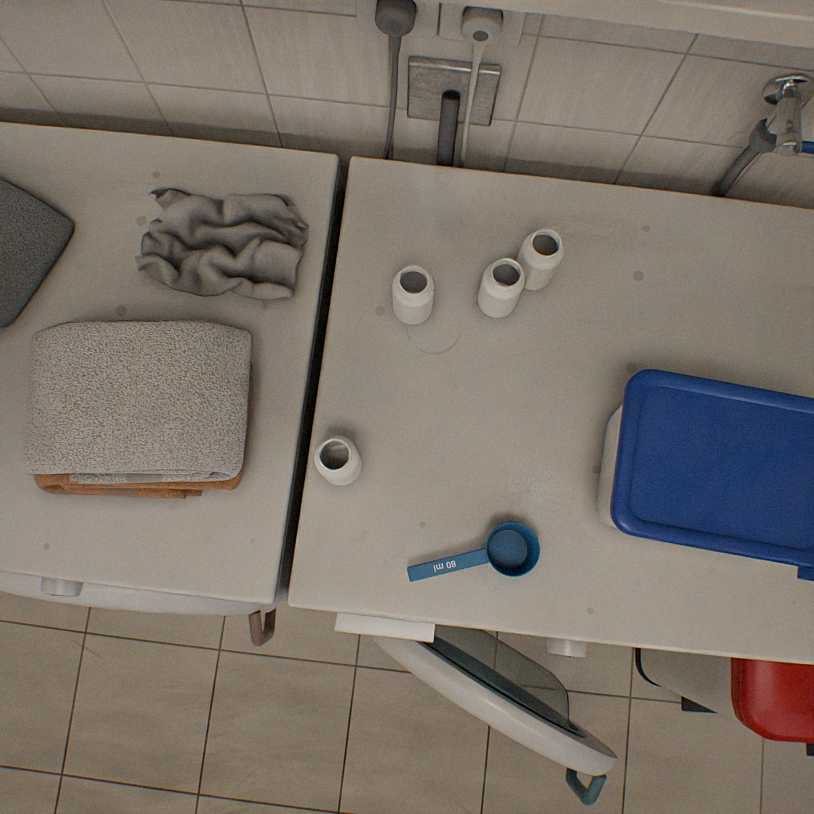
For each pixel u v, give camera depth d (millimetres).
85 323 770
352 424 856
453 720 1591
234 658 1609
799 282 901
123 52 831
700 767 1578
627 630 814
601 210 916
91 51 834
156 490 817
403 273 812
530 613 816
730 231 913
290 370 868
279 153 925
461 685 982
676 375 733
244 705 1590
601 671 1616
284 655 1612
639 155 923
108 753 1565
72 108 956
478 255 901
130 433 743
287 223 877
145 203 908
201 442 741
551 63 775
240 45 800
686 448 721
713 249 907
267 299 861
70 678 1595
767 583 827
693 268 902
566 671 1615
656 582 825
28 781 1550
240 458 767
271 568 822
